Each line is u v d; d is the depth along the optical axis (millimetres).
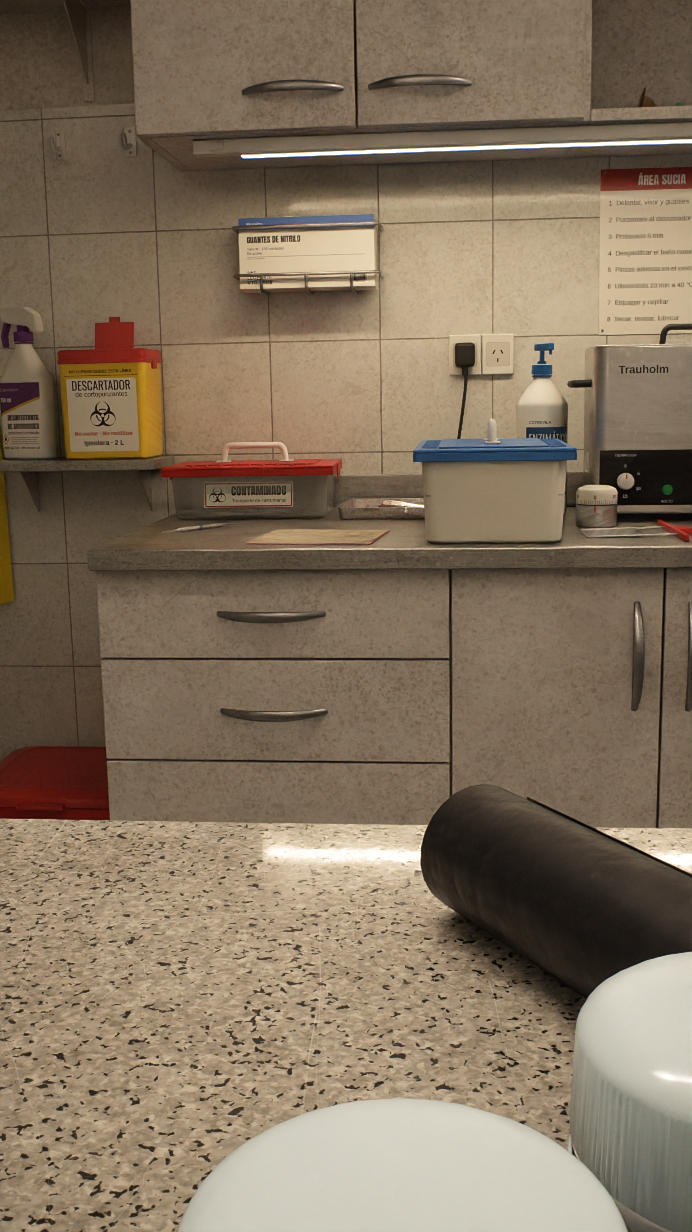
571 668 1696
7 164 2203
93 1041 399
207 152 1902
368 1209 218
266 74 1834
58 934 480
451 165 2133
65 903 510
